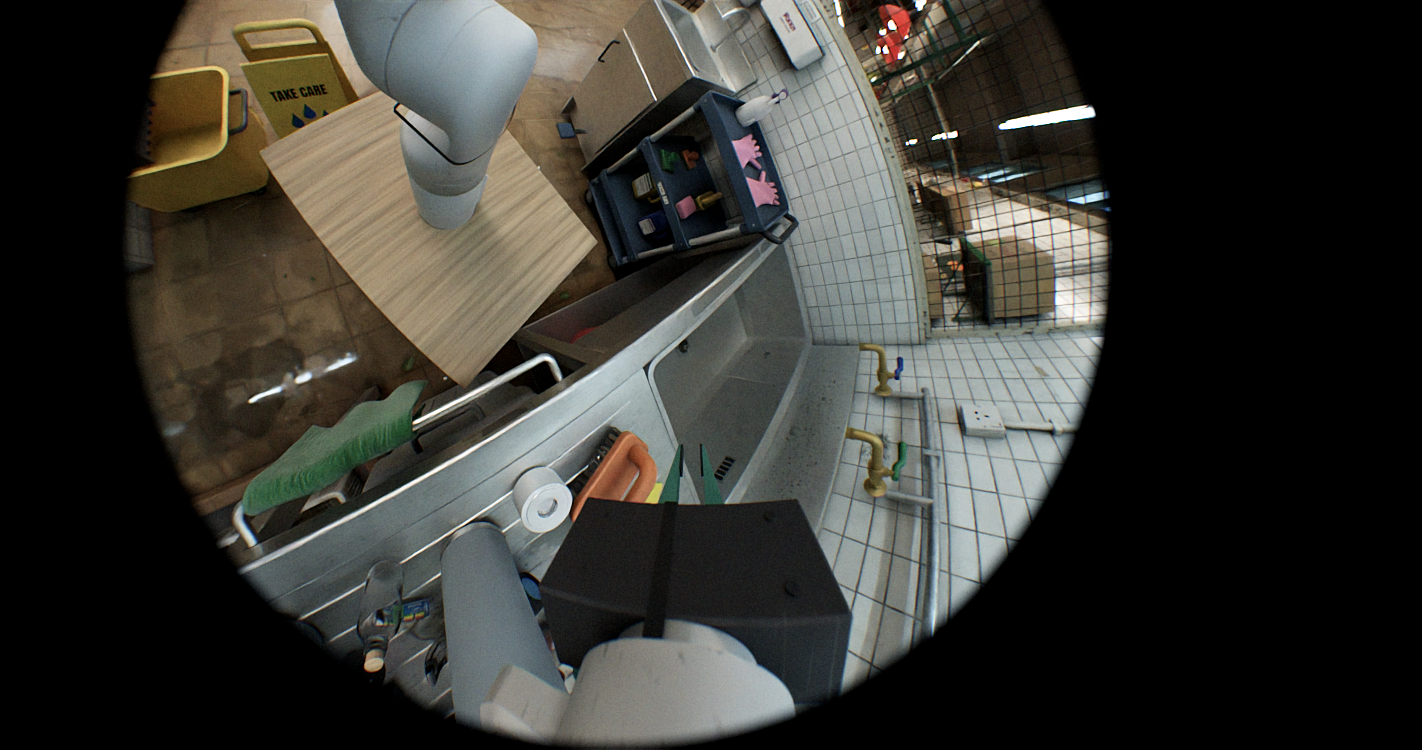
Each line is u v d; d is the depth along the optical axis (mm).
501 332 380
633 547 86
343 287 721
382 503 177
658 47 841
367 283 282
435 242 347
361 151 297
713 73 935
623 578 71
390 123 326
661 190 971
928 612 147
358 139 295
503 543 206
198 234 431
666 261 1415
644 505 112
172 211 348
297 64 387
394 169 324
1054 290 356
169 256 364
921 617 155
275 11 589
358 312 738
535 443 292
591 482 288
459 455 239
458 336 342
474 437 270
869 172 715
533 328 920
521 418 292
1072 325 315
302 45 388
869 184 726
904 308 713
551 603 65
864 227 774
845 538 332
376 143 311
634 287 1244
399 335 809
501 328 382
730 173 745
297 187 239
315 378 604
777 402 727
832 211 850
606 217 1328
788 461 563
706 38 944
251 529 111
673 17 896
